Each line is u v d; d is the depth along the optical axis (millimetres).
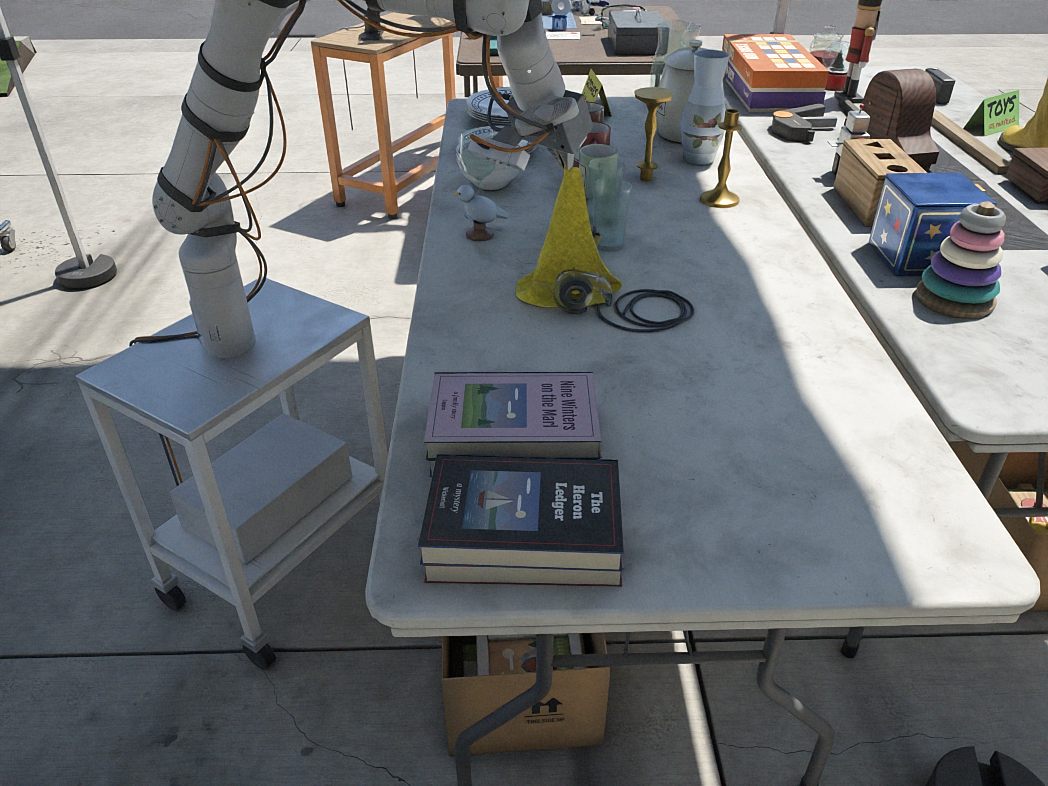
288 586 1864
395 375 2530
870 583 923
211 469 1389
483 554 891
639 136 2095
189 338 1548
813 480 1060
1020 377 1244
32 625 1777
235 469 1702
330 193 3654
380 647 1739
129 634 1758
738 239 1621
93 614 1801
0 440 2277
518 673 1406
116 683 1662
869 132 1980
